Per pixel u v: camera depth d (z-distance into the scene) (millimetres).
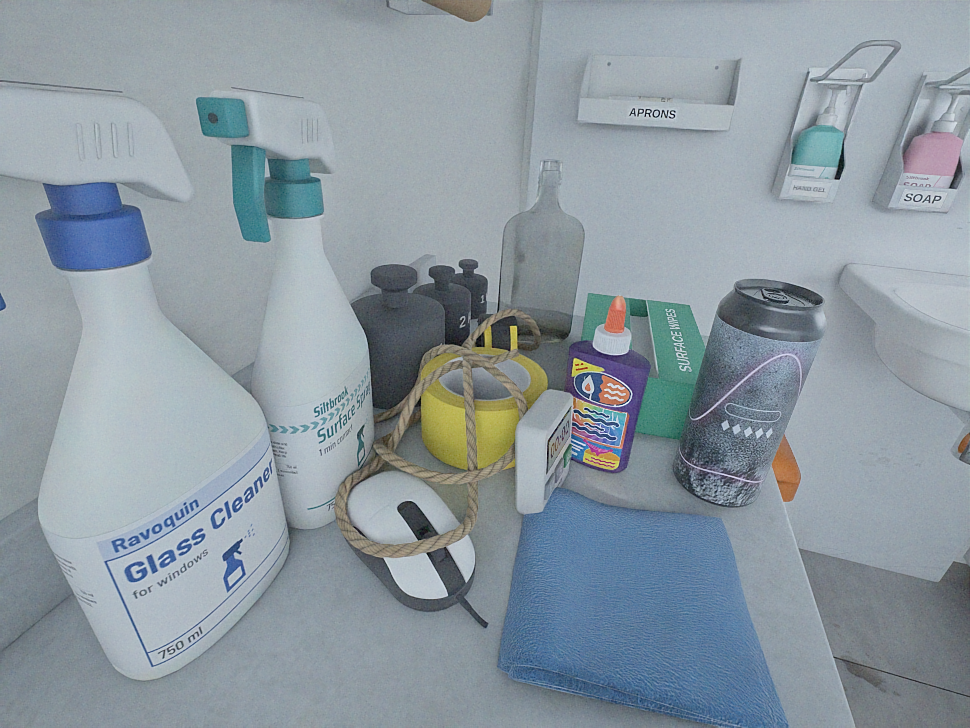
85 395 199
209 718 237
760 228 1120
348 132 502
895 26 912
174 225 331
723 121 954
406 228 669
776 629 292
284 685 252
